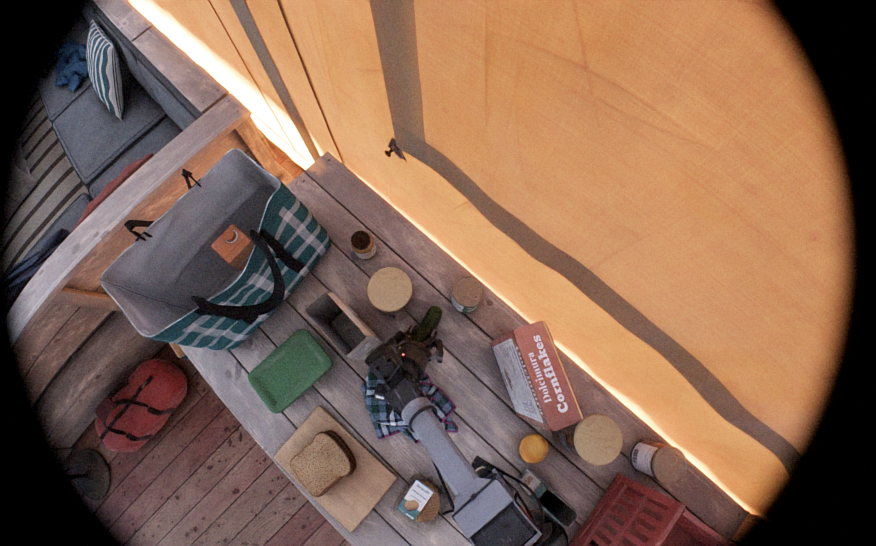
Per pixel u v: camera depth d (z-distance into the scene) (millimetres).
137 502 1546
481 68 450
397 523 821
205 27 1309
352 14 577
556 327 999
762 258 343
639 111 336
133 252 707
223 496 1571
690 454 982
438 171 784
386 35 531
